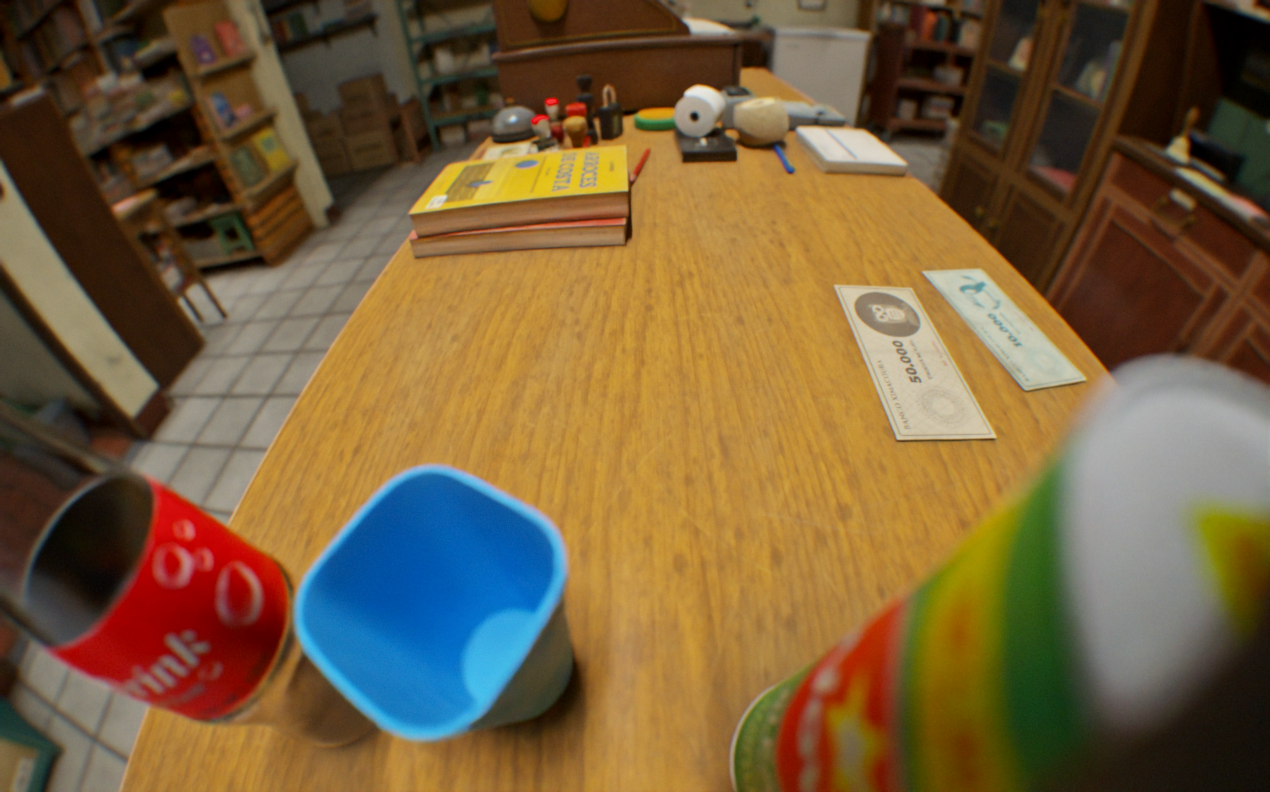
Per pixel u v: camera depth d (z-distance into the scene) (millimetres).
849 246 387
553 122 606
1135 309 868
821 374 277
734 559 199
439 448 262
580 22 648
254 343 2024
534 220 408
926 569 181
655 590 193
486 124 3863
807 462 233
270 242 2541
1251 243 494
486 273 400
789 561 195
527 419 273
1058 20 943
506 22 649
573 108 553
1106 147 905
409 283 403
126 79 1722
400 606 139
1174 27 608
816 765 63
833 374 276
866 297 328
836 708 63
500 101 3896
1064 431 220
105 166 2234
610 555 207
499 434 266
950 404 246
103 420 1626
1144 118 808
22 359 1358
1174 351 741
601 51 677
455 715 119
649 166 559
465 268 411
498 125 680
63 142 1172
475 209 401
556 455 252
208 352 2021
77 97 1859
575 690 164
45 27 1493
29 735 587
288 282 2448
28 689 755
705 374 287
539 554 132
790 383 274
